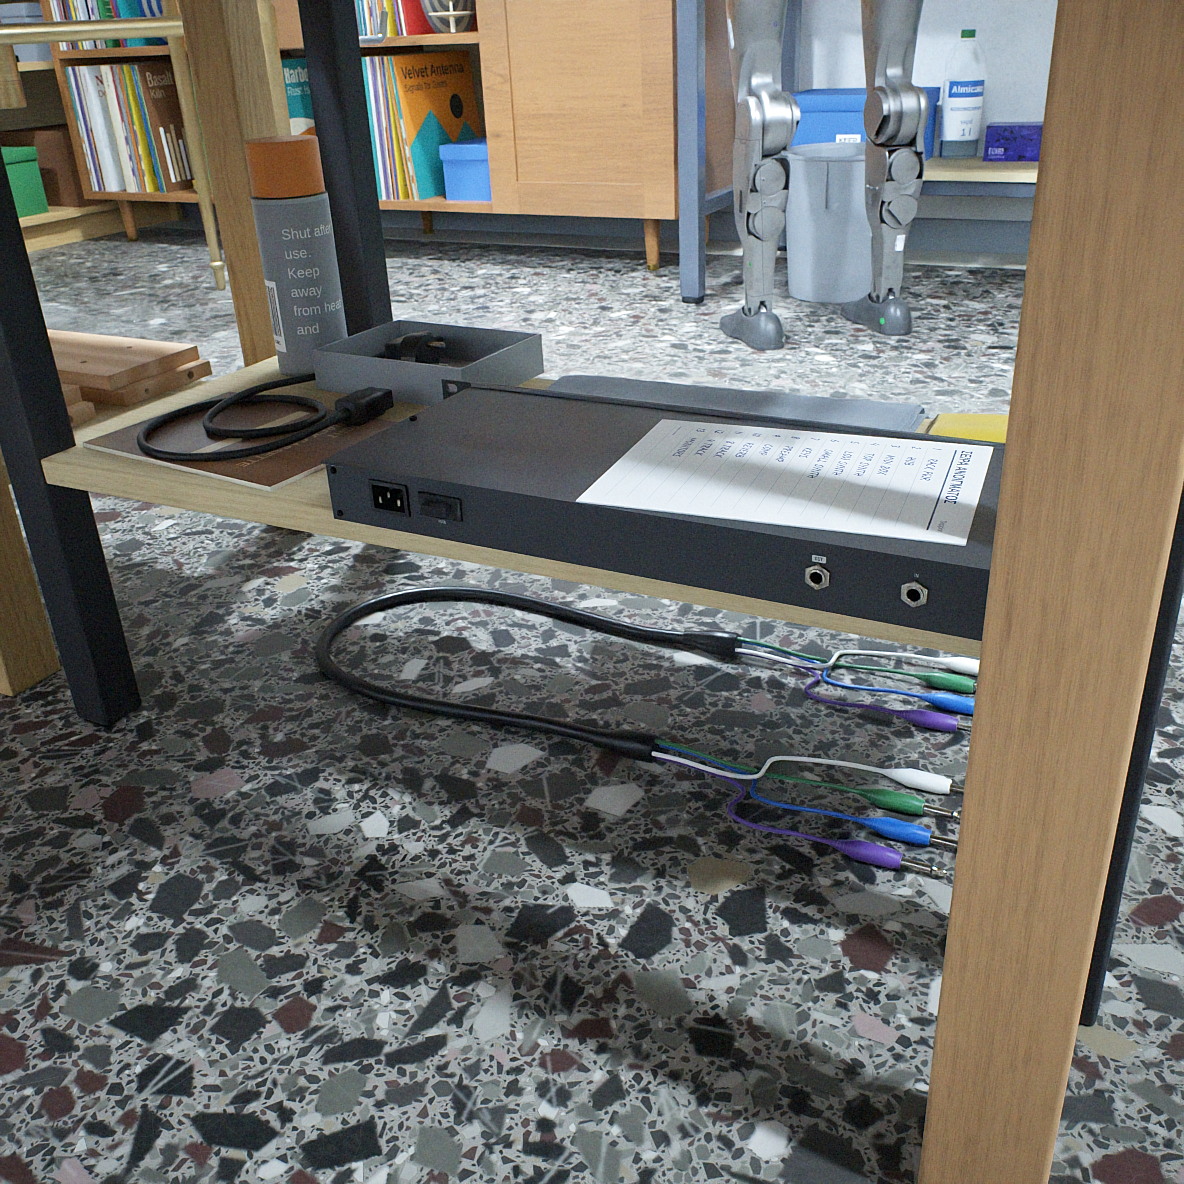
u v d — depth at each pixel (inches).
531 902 30.35
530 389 33.13
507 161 101.79
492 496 26.89
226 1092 25.36
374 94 106.61
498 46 97.75
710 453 27.93
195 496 32.32
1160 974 27.20
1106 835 17.23
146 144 122.50
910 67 75.05
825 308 87.23
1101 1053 25.26
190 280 107.93
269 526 53.97
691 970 27.96
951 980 19.68
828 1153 23.37
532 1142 23.90
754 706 38.33
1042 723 16.95
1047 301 14.53
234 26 44.68
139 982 28.41
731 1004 26.96
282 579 48.74
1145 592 15.48
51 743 38.21
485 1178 23.21
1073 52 13.30
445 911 30.19
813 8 101.73
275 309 40.77
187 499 32.52
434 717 38.59
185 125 96.73
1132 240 13.82
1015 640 16.60
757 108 71.64
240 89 45.47
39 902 31.20
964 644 23.54
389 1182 23.22
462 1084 25.27
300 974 28.42
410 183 108.78
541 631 43.63
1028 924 18.50
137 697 39.77
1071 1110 24.01
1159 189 13.48
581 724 37.82
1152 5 12.78
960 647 23.61
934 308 85.74
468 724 38.12
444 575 48.39
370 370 38.58
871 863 31.00
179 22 77.42
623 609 44.94
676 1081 25.10
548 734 37.38
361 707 39.36
